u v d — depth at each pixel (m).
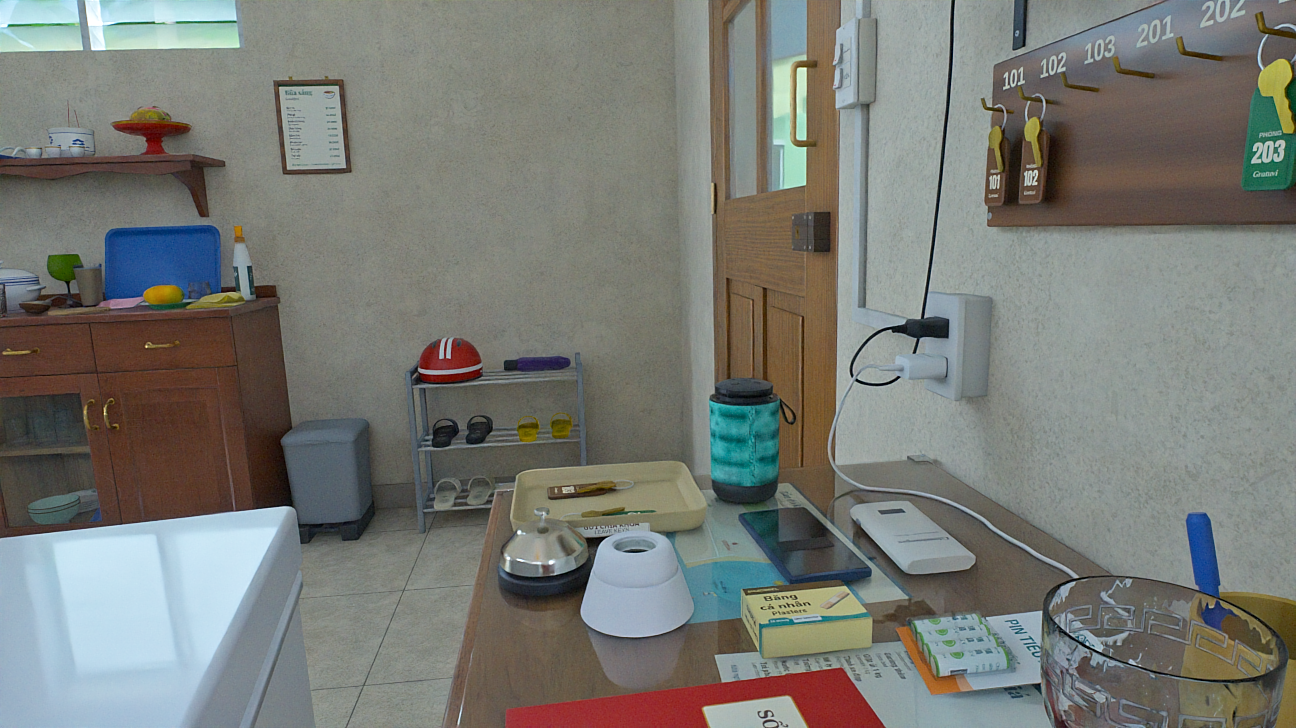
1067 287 0.713
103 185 2.663
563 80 2.804
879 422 1.162
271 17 2.639
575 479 0.901
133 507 2.447
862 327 1.209
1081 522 0.709
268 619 0.485
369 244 2.818
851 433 1.279
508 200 2.855
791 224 1.545
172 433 2.424
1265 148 0.468
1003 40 0.791
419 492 2.703
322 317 2.842
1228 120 0.512
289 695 0.550
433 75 2.743
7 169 2.395
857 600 0.562
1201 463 0.568
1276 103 0.456
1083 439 0.701
